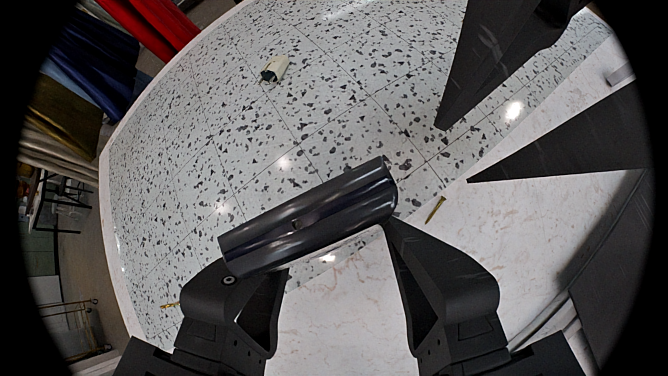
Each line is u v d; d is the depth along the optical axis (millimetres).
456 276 59
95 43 418
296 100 312
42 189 1163
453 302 51
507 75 58
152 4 420
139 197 367
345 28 326
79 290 1683
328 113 296
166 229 328
